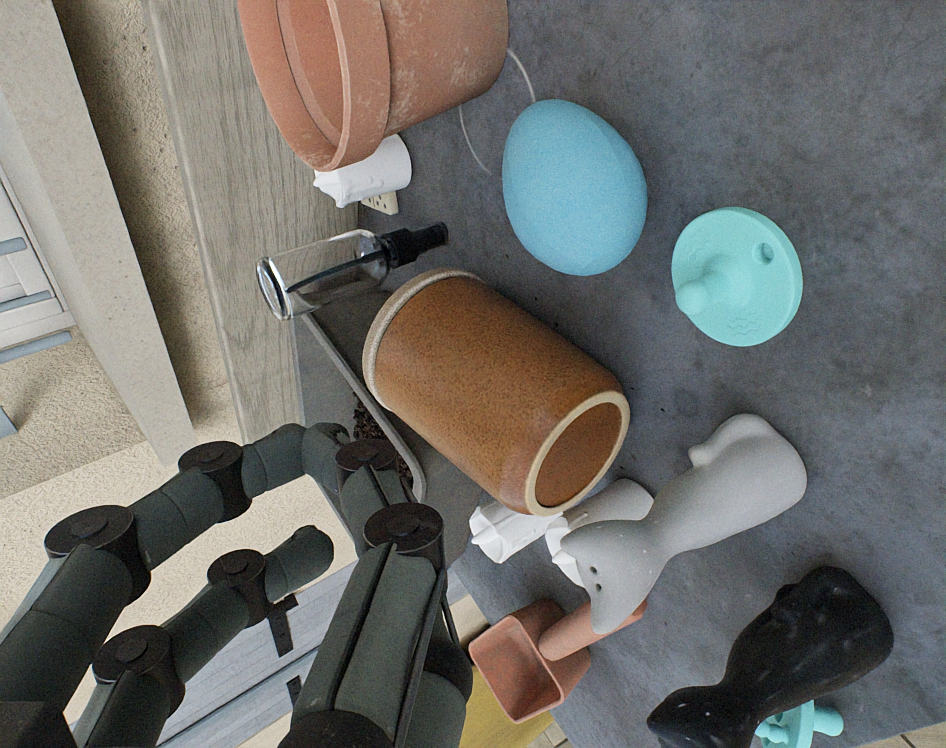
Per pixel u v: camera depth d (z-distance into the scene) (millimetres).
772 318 220
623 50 267
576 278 346
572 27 284
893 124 198
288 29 334
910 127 194
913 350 218
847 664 249
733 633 352
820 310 240
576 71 292
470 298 353
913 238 205
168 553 152
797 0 206
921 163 195
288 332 593
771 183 237
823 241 229
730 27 227
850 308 230
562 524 353
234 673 1409
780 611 261
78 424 709
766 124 230
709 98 244
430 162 421
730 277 222
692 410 313
